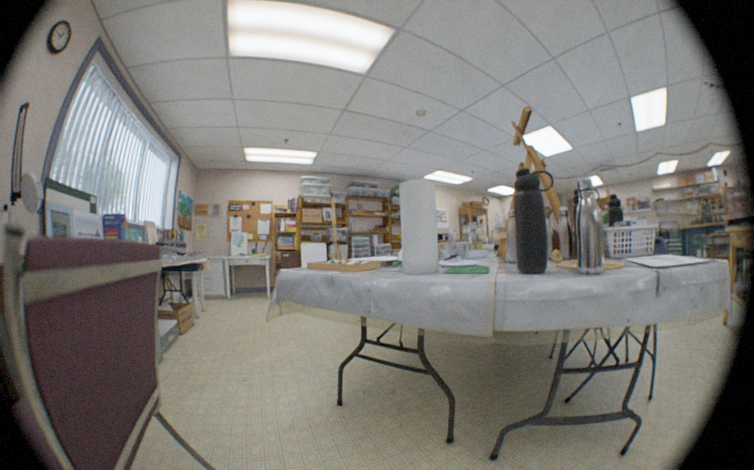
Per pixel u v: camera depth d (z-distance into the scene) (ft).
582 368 1.262
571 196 17.416
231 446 1.862
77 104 1.723
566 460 1.035
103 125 2.958
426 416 2.714
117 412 0.442
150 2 1.572
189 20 2.577
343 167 13.832
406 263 2.212
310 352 5.206
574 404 1.890
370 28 3.898
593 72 3.311
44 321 0.170
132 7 1.385
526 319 1.269
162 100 4.904
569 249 2.208
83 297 0.392
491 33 3.519
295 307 9.617
